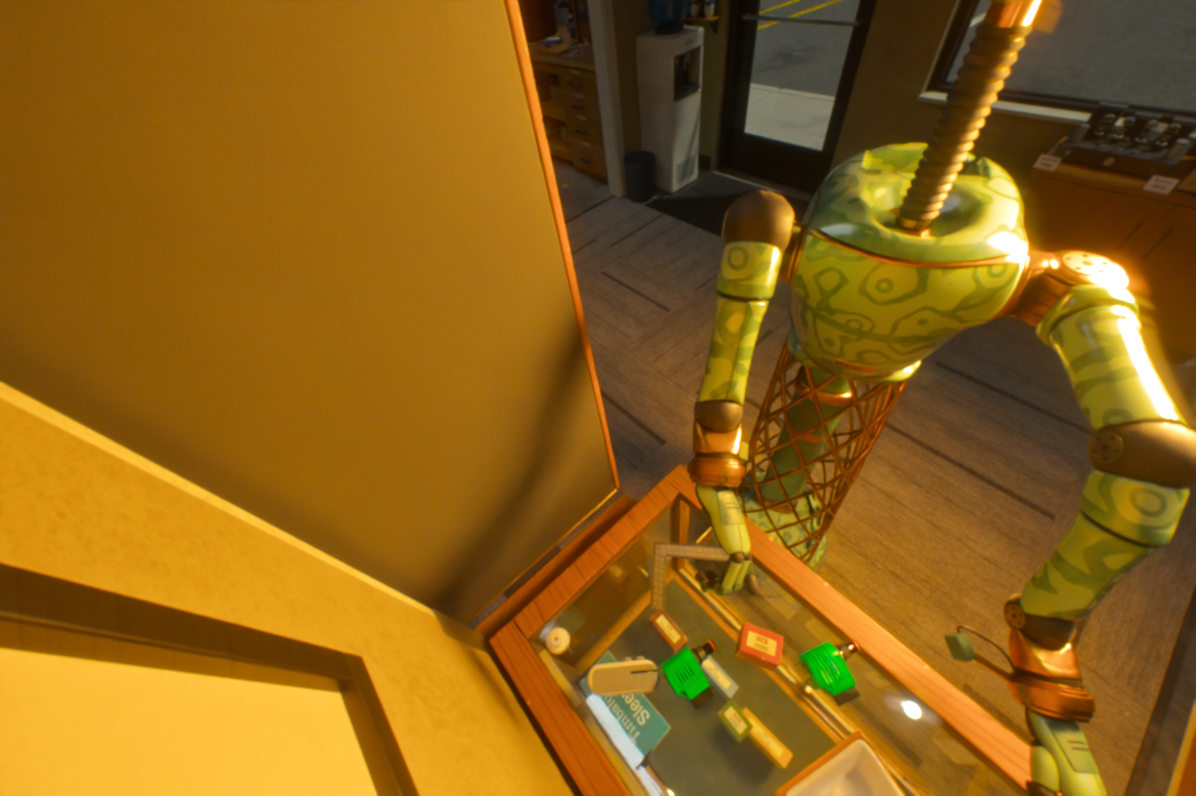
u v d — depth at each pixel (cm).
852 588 147.1
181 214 22.1
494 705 50.0
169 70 19.4
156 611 15.9
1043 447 170.8
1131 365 42.7
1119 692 122.3
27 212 18.8
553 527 70.0
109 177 19.8
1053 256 51.5
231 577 24.2
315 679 22.0
